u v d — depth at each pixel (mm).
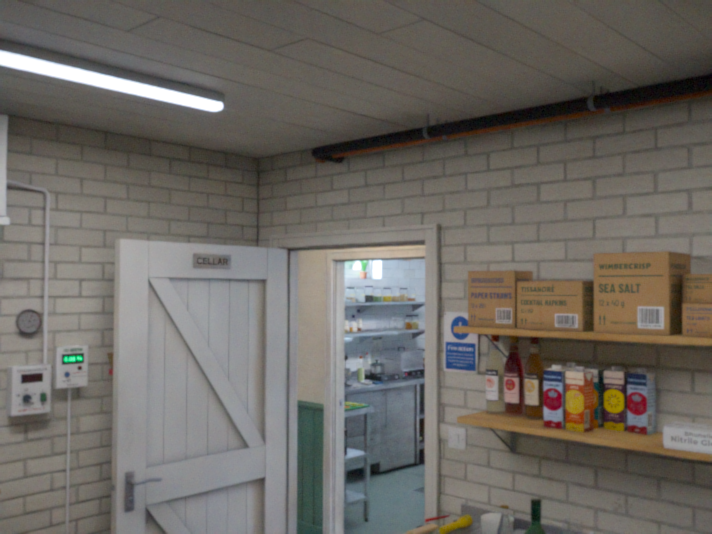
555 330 2507
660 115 2519
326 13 1899
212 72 2412
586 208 2694
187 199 3642
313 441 5421
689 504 2426
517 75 2427
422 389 8745
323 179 3634
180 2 1825
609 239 2635
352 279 7878
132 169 3427
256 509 3632
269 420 3675
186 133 3363
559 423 2524
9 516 2988
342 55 2227
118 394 3072
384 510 6090
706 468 2390
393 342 8365
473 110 2905
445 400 3100
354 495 5819
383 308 8247
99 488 3273
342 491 5352
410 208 3257
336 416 5297
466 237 3049
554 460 2758
